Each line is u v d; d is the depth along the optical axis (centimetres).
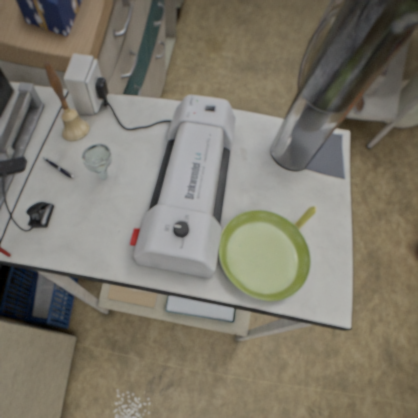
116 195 55.0
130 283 50.9
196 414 127.7
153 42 121.3
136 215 53.8
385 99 143.8
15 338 73.5
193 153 46.8
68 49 63.8
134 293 115.6
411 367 128.8
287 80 174.9
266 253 51.0
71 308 138.0
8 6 66.7
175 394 130.1
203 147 47.1
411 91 155.4
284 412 126.4
